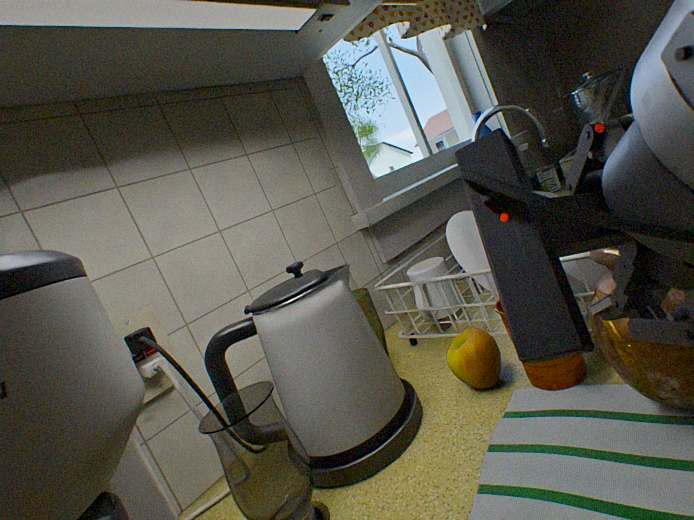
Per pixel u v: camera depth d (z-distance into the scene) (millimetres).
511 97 1563
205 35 506
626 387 393
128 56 479
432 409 497
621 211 178
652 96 128
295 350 436
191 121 630
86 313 211
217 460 552
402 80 1203
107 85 522
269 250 678
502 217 203
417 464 416
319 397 436
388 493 395
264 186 697
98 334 213
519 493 332
